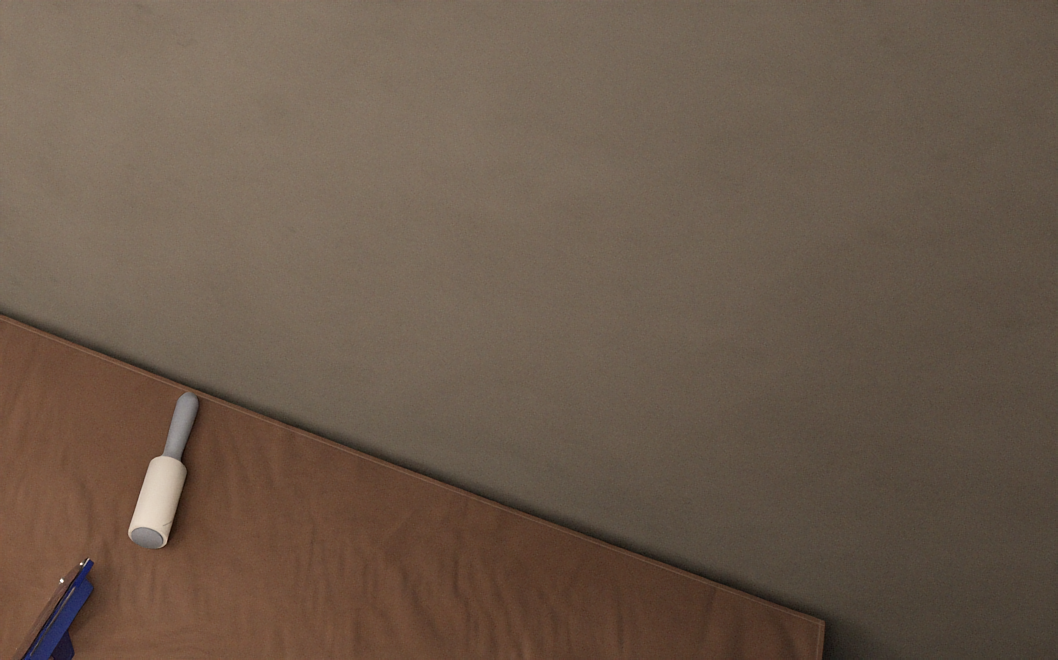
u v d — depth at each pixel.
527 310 1.355
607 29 1.076
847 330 1.251
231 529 1.476
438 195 1.268
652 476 1.510
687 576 1.523
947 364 1.250
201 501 1.488
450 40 1.127
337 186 1.299
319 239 1.367
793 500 1.469
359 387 1.547
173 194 1.384
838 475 1.414
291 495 1.507
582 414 1.460
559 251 1.277
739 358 1.320
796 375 1.316
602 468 1.526
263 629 1.424
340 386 1.557
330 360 1.524
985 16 0.986
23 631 1.387
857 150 1.098
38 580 1.416
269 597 1.443
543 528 1.529
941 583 1.508
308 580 1.459
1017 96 1.027
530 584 1.492
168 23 1.208
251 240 1.402
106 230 1.467
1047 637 1.528
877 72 1.041
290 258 1.405
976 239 1.134
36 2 1.241
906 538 1.464
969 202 1.108
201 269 1.467
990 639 1.563
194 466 1.508
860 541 1.491
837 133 1.091
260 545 1.472
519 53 1.117
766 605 1.518
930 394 1.286
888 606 1.571
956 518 1.414
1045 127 1.040
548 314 1.350
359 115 1.220
